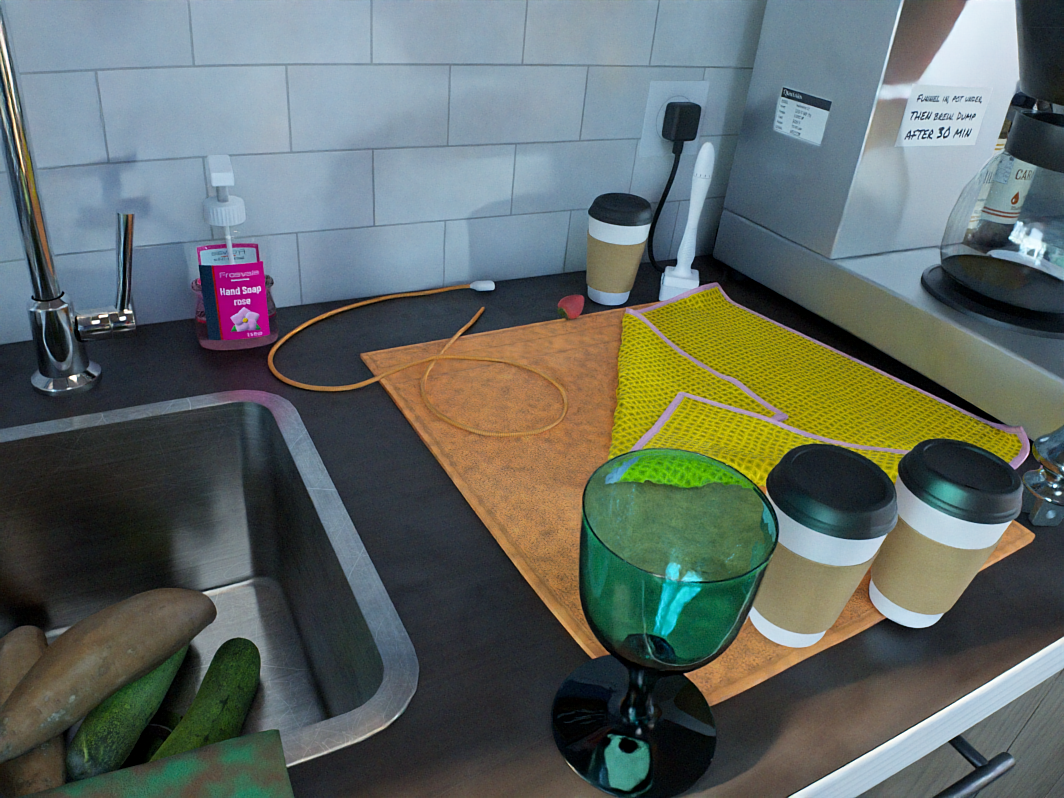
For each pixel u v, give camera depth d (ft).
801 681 1.409
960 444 1.458
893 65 2.301
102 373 2.087
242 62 2.117
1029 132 2.136
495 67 2.456
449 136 2.500
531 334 2.483
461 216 2.662
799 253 2.723
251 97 2.173
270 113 2.218
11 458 1.822
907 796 1.865
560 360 2.350
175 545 2.146
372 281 2.630
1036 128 2.113
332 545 1.602
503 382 2.206
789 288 2.792
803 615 1.380
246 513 2.201
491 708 1.308
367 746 1.228
